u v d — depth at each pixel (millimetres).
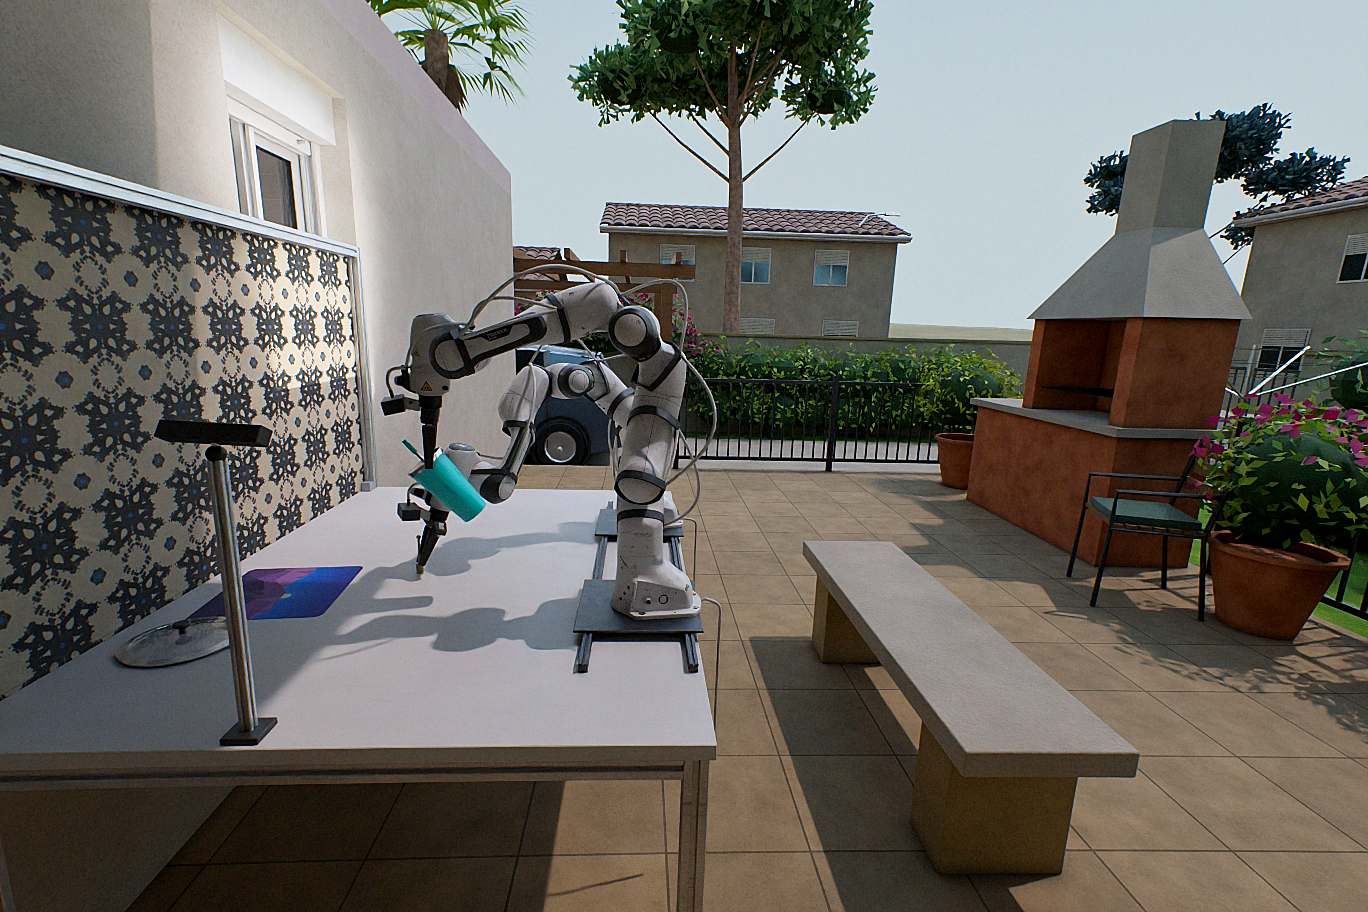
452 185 4060
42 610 1240
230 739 1055
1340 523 2859
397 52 3136
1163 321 3736
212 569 1718
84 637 1333
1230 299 3758
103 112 1447
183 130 1692
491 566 1850
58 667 1277
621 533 1500
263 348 1928
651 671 1312
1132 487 3945
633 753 1084
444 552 1951
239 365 1816
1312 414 2987
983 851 1700
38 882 1330
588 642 1382
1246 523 3122
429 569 1815
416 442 3469
